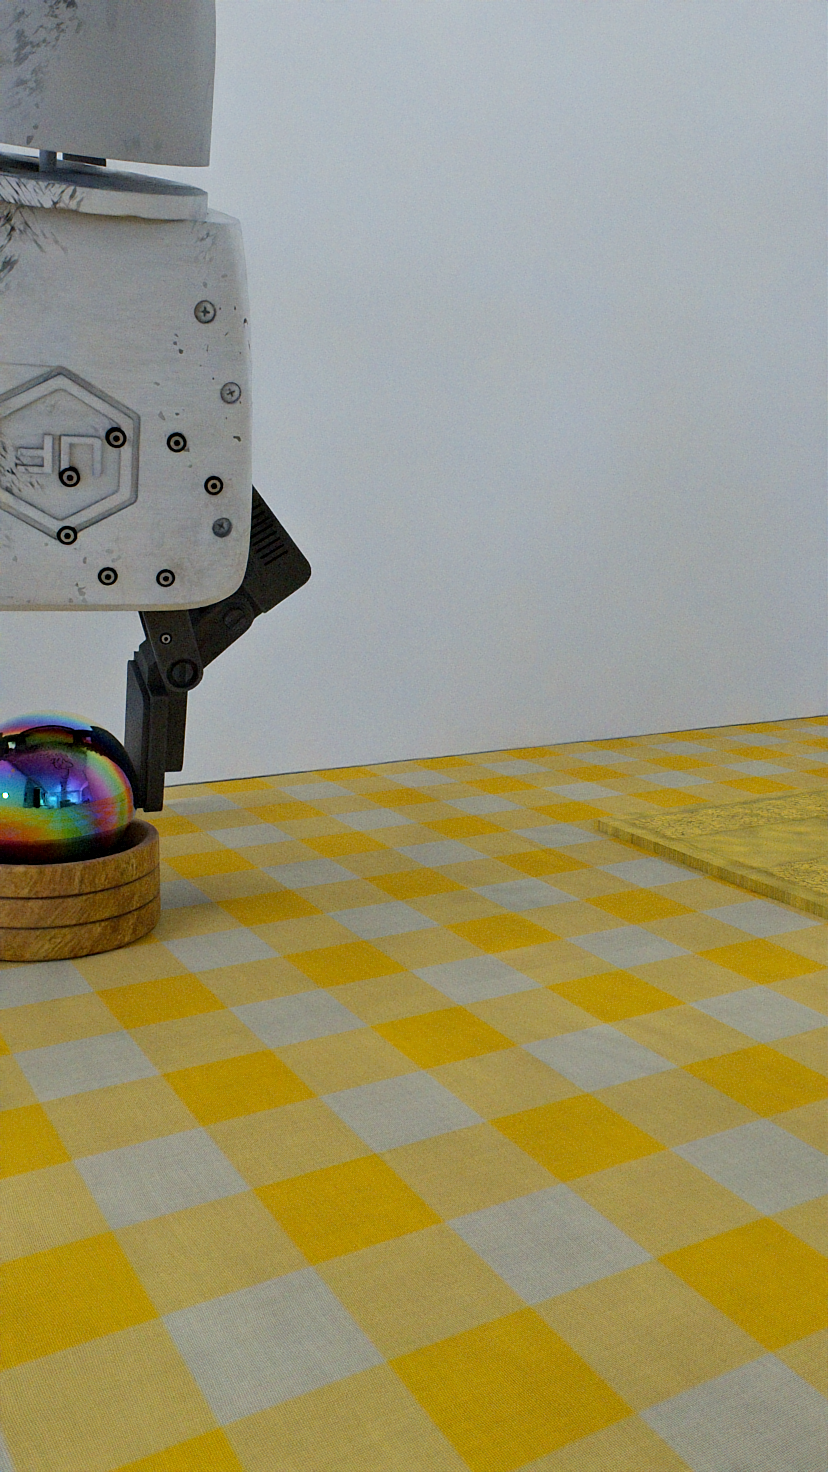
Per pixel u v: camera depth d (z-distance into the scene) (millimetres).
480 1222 222
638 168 607
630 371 625
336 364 545
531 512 609
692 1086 274
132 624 518
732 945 360
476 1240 217
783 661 714
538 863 436
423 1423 175
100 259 285
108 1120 256
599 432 622
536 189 580
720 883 417
